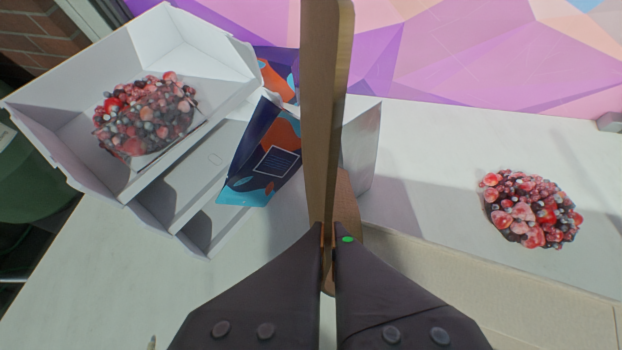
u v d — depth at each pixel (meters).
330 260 0.139
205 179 0.528
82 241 0.590
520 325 0.188
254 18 0.599
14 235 1.447
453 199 0.580
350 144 0.404
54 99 0.464
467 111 0.692
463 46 0.556
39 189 1.057
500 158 0.620
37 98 0.445
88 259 0.570
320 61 0.094
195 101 0.480
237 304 0.069
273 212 0.593
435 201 0.581
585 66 0.540
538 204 0.497
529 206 0.508
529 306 0.193
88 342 0.495
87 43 0.848
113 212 0.619
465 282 0.203
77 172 0.374
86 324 0.509
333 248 0.103
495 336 0.190
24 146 0.967
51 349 0.493
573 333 0.184
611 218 0.539
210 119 0.463
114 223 0.606
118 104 0.427
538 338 0.184
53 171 1.079
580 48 0.511
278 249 0.553
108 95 0.430
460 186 0.594
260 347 0.057
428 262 0.212
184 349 0.057
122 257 0.567
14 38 0.858
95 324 0.508
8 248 1.431
